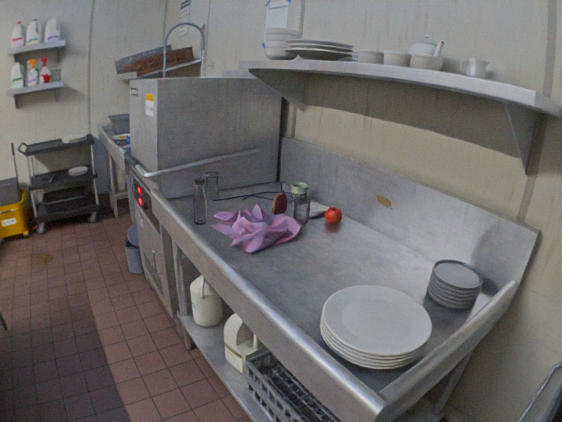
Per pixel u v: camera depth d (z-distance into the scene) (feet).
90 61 9.531
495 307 2.738
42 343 5.355
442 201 3.742
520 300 3.247
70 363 5.114
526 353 3.208
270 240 4.021
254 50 6.428
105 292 7.263
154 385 5.126
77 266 8.054
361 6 4.161
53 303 6.528
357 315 2.704
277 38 4.443
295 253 3.932
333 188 5.180
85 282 7.481
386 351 2.281
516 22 2.610
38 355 5.044
